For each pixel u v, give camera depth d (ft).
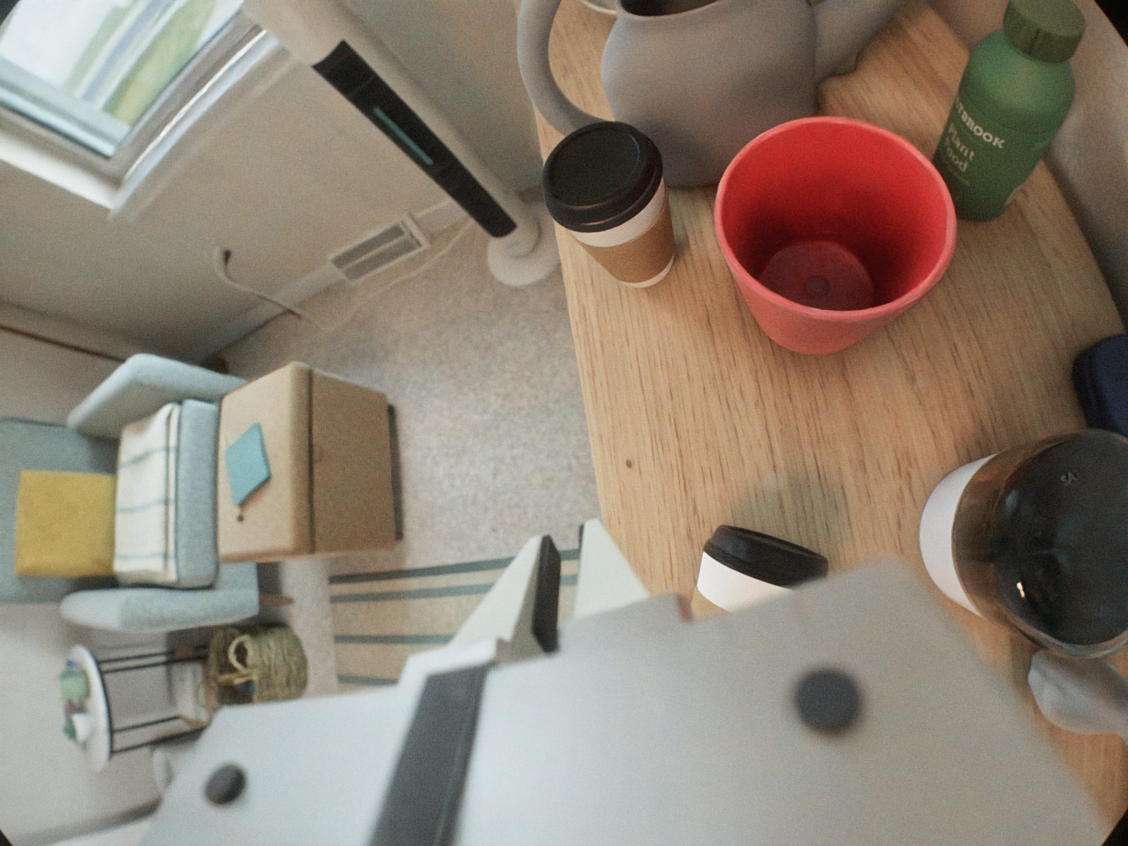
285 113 3.236
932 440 0.755
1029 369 0.692
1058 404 0.660
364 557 4.621
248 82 2.830
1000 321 0.726
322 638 4.699
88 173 3.316
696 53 0.701
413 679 0.228
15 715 3.325
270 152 3.568
